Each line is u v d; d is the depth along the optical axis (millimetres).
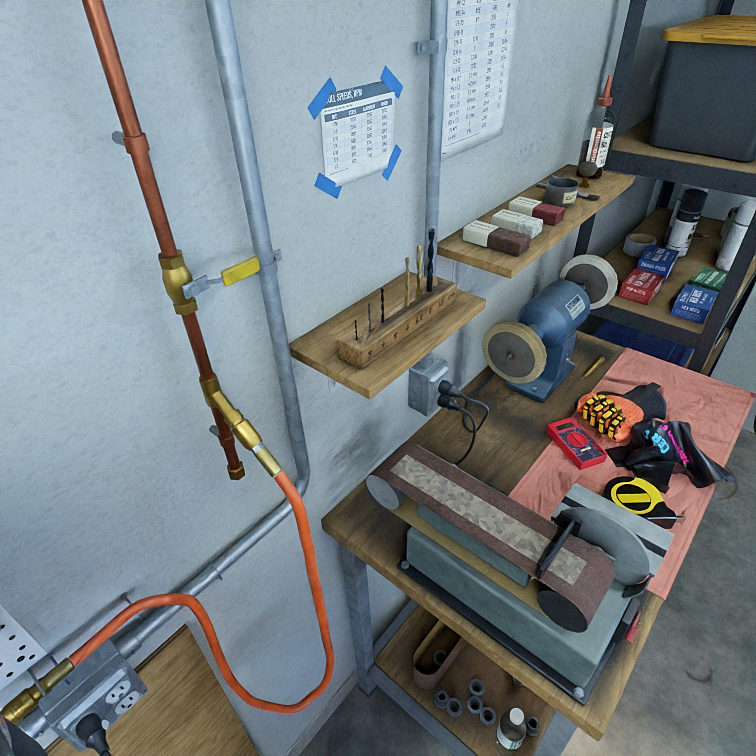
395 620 1631
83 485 619
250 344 736
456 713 1395
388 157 802
